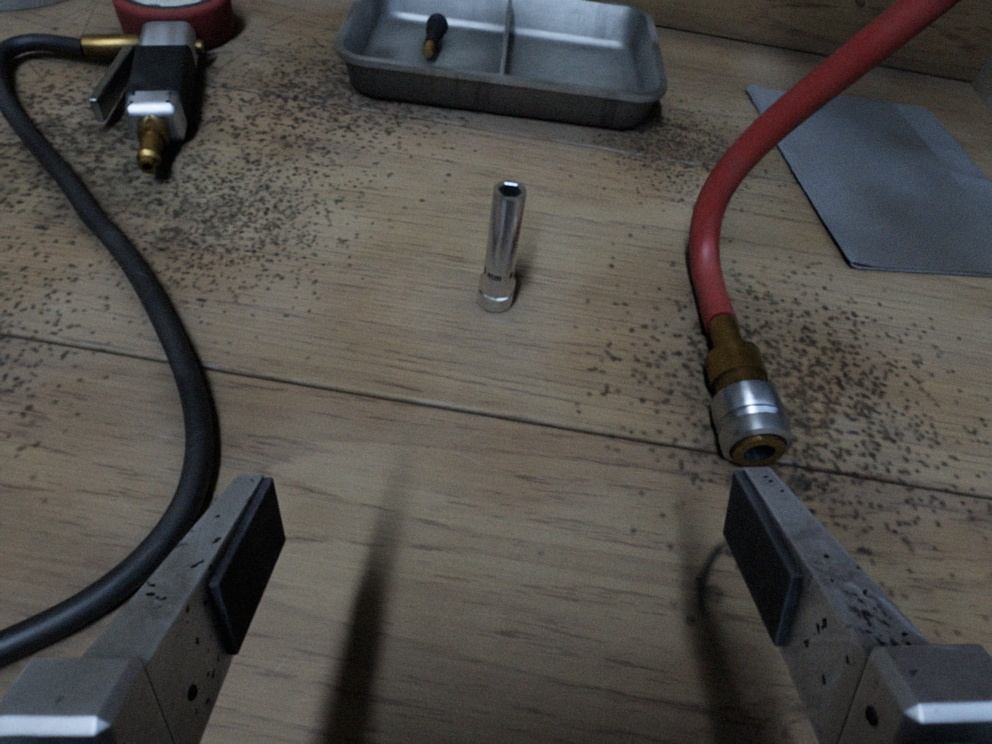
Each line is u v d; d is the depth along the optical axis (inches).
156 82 14.20
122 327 11.11
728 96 18.68
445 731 7.81
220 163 14.23
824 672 4.15
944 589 9.67
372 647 8.33
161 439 9.86
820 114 18.42
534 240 13.70
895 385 12.20
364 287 12.32
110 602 8.07
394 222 13.59
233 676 7.94
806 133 17.63
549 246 13.63
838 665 3.97
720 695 8.40
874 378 12.24
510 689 8.19
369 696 7.97
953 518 10.48
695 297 13.13
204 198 13.44
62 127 14.45
